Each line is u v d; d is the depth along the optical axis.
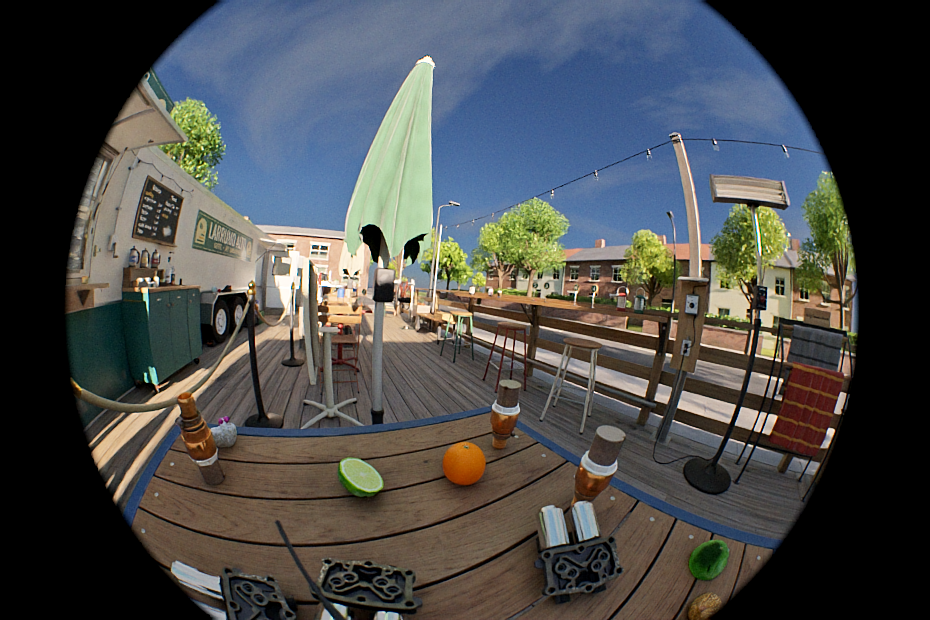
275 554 0.090
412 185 0.919
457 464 0.259
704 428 1.046
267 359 2.239
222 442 0.191
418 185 0.931
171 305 0.996
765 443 0.476
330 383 1.443
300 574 0.082
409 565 0.133
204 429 0.138
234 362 1.872
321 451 0.282
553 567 0.112
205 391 1.147
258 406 1.087
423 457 0.322
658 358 1.524
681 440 1.191
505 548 0.162
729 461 0.700
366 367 2.665
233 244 2.775
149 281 0.710
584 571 0.104
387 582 0.094
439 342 4.563
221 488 0.128
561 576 0.100
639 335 1.731
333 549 0.128
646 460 1.080
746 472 0.490
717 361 1.064
